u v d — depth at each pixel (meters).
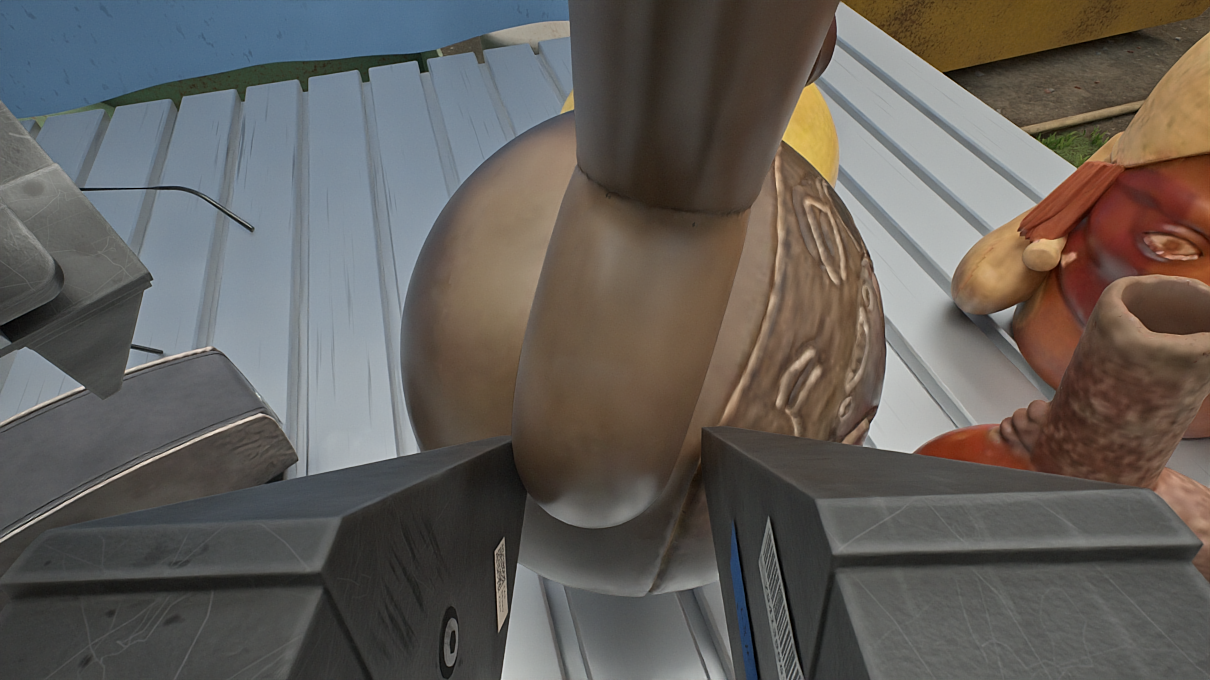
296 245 0.437
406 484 0.072
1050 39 2.115
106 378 0.188
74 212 0.130
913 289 0.383
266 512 0.059
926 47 1.973
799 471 0.068
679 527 0.153
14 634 0.050
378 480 0.077
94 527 0.056
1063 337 0.313
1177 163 0.250
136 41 0.559
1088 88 2.132
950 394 0.333
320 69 1.371
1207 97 0.239
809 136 0.305
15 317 0.114
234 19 0.578
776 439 0.104
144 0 0.543
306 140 0.540
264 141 0.518
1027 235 0.312
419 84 0.573
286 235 0.437
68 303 0.126
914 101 0.531
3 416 0.344
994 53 2.084
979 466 0.066
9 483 0.237
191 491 0.267
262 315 0.387
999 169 0.466
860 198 0.453
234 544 0.053
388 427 0.330
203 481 0.268
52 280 0.113
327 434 0.329
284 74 1.356
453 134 0.516
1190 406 0.137
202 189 0.476
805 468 0.070
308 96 0.567
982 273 0.335
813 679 0.058
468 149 0.501
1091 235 0.282
